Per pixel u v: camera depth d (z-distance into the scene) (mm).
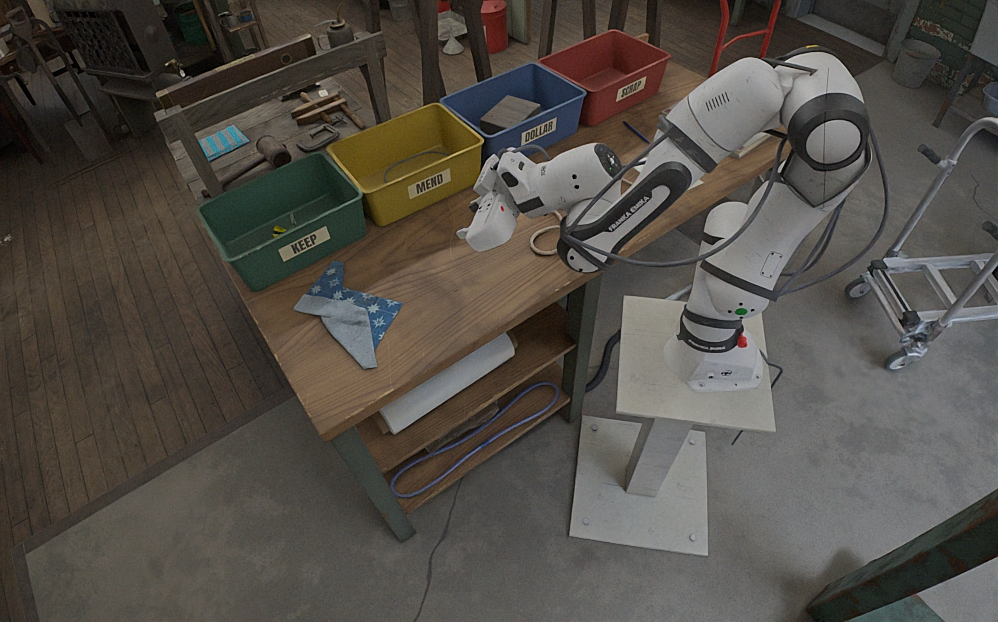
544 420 2055
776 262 898
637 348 1289
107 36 2759
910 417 1965
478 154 1505
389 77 3722
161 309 2508
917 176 2833
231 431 2091
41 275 2715
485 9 3624
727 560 1708
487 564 1748
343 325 1281
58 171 3326
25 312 2554
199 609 1685
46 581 1737
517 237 1444
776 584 1649
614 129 1725
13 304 2595
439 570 1743
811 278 2416
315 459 2005
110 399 2208
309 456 2013
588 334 1623
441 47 3960
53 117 3808
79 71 4071
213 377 2254
